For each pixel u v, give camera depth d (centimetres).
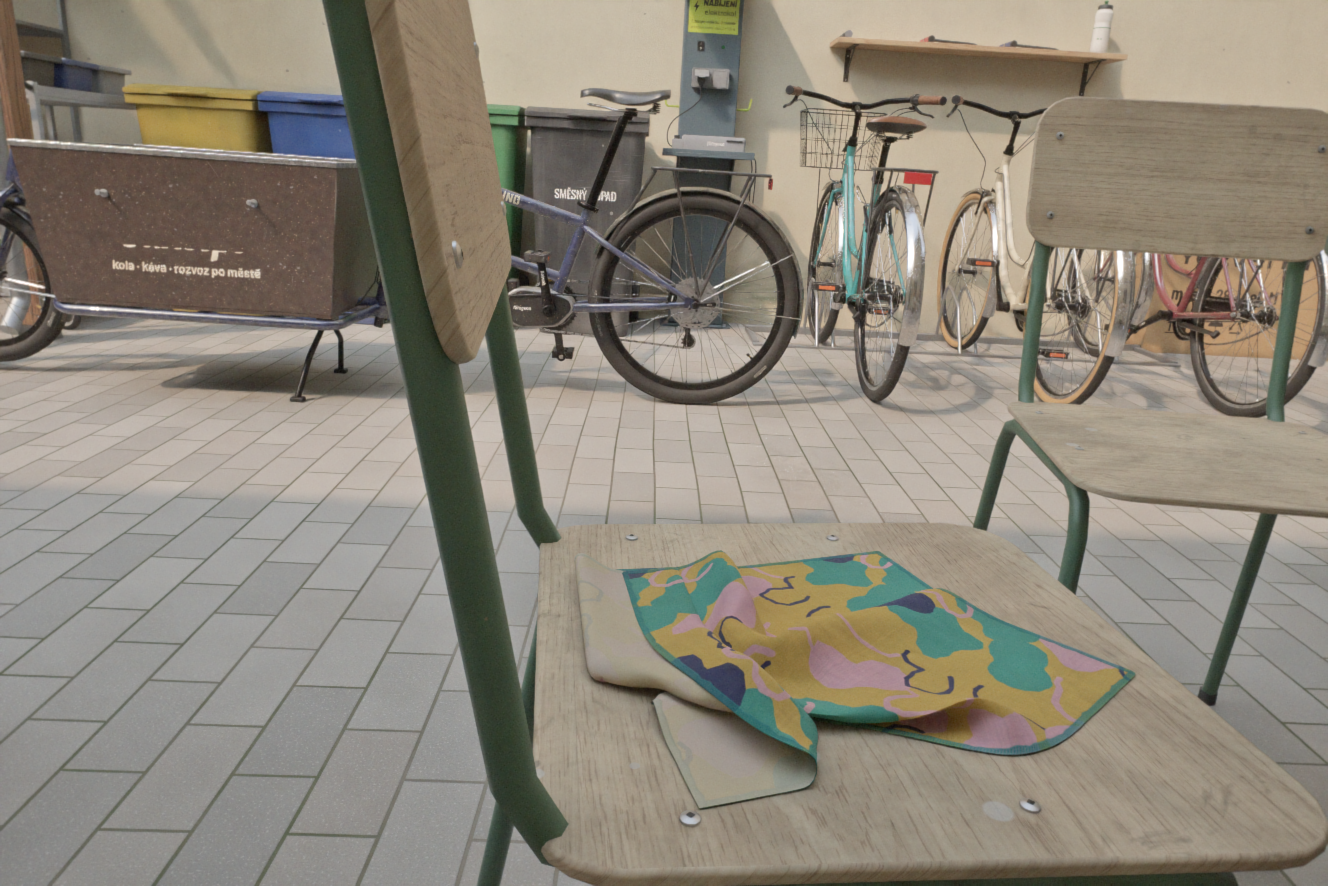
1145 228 118.9
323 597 157.4
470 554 34.8
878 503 218.1
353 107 29.8
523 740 37.9
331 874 97.6
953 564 69.5
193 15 417.6
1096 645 58.4
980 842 40.3
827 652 52.8
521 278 438.5
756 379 295.8
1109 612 168.5
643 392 311.7
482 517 35.0
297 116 374.4
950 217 449.8
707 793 42.3
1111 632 60.2
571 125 375.7
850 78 430.3
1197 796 44.3
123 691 127.6
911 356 402.0
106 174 247.7
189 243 255.1
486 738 37.4
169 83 425.8
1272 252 117.8
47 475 206.1
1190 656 154.1
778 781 43.4
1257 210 117.4
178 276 258.6
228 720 122.5
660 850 38.8
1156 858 40.1
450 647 143.8
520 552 179.8
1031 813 42.4
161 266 256.4
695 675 48.9
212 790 109.2
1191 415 120.9
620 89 430.0
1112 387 361.8
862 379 328.7
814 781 43.8
